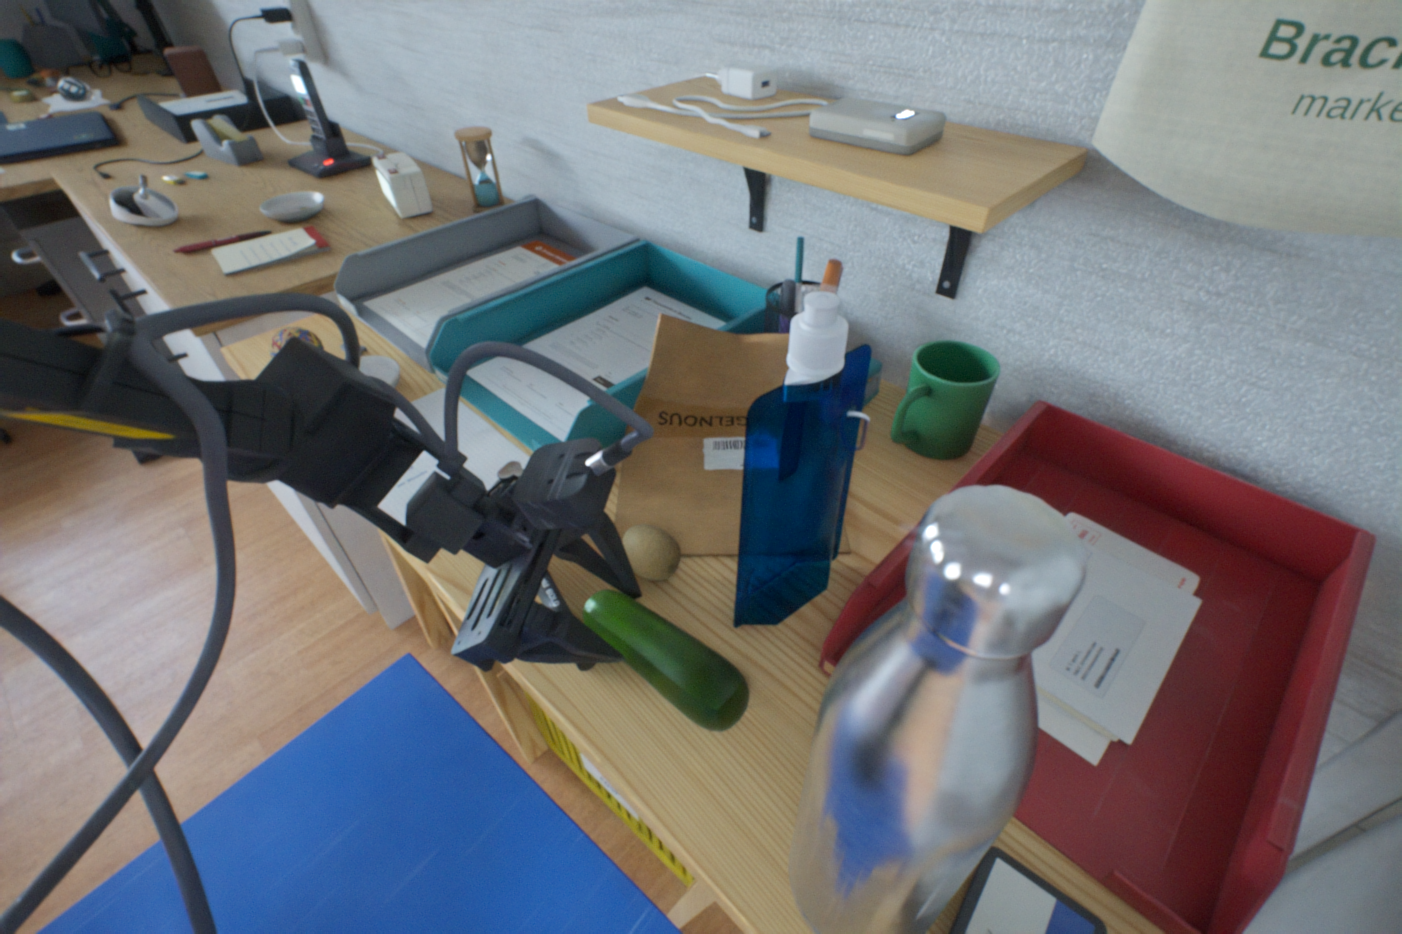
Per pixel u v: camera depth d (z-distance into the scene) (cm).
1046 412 62.1
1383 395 48.3
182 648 133.7
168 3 205.5
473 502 38.7
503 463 66.0
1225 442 57.2
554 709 46.2
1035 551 17.0
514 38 97.2
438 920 37.0
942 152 53.1
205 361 99.9
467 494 38.5
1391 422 48.8
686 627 51.2
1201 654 48.3
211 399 24.1
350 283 90.7
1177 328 55.4
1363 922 57.9
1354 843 66.0
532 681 47.9
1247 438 55.9
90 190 122.9
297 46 142.4
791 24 66.0
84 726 121.6
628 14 79.9
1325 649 41.7
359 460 33.9
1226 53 39.1
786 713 45.7
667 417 69.5
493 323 79.6
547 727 109.1
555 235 106.7
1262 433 54.9
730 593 53.6
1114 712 44.6
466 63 108.9
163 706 124.3
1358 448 50.9
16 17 224.9
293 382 29.3
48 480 172.8
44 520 161.8
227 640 135.0
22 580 147.7
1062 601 16.9
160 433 23.1
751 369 73.0
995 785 21.2
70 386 18.9
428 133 129.9
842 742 23.6
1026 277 62.1
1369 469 51.1
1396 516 51.4
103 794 112.3
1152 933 36.0
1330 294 47.6
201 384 23.6
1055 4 50.4
